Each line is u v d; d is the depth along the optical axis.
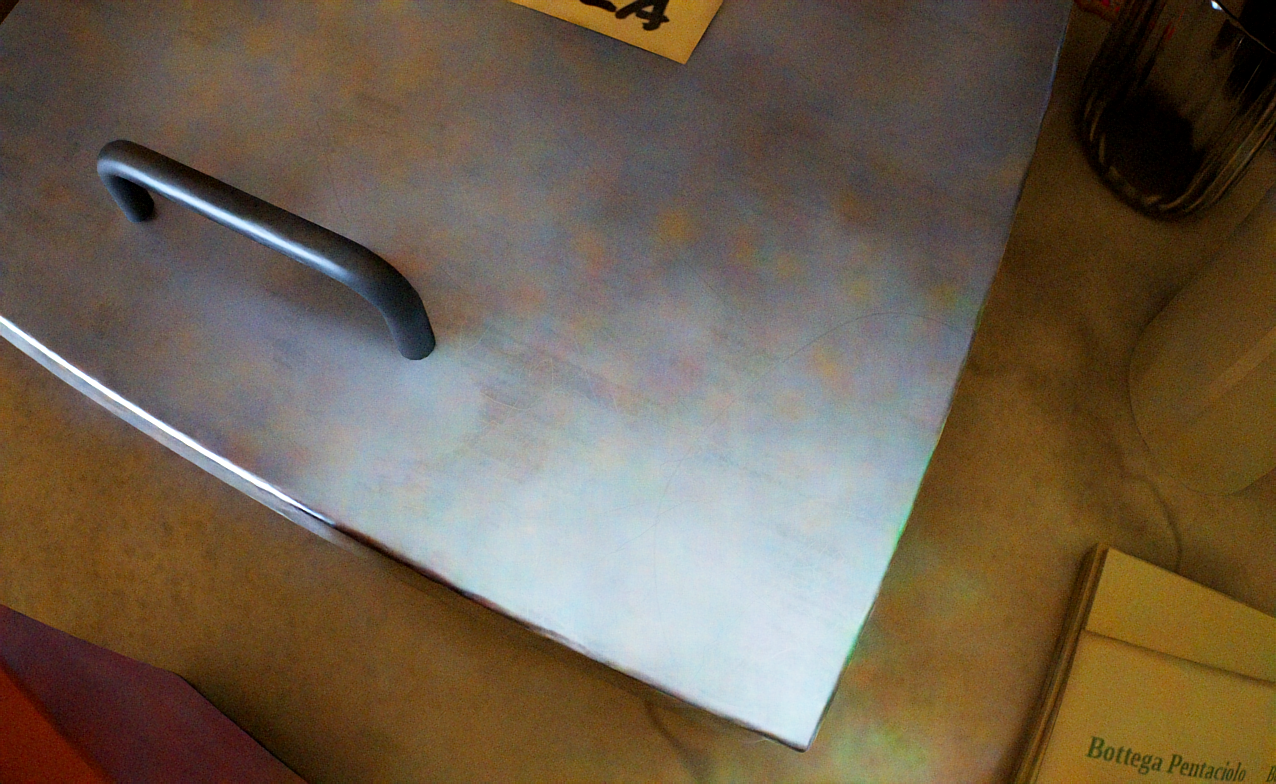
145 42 0.250
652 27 0.252
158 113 0.240
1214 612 0.243
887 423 0.214
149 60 0.247
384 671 0.250
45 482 0.265
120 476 0.267
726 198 0.233
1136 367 0.281
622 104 0.243
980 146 0.242
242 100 0.242
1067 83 0.328
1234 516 0.269
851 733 0.247
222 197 0.194
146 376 0.213
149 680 0.208
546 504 0.206
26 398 0.274
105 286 0.222
